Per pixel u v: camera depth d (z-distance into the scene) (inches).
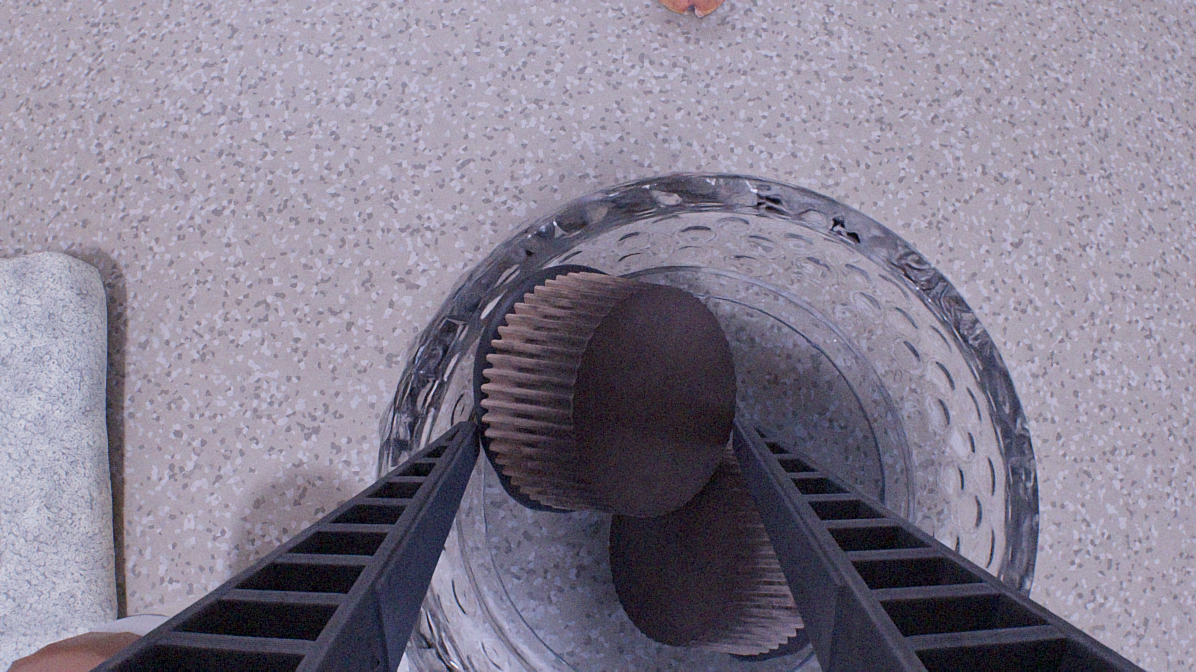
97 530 8.78
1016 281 10.35
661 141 10.61
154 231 10.16
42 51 10.73
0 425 8.21
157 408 9.66
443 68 10.77
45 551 8.24
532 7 11.02
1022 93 10.99
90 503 8.73
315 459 9.59
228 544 9.33
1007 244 10.46
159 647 3.07
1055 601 9.44
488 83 10.73
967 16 11.25
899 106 10.86
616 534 8.07
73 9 10.90
